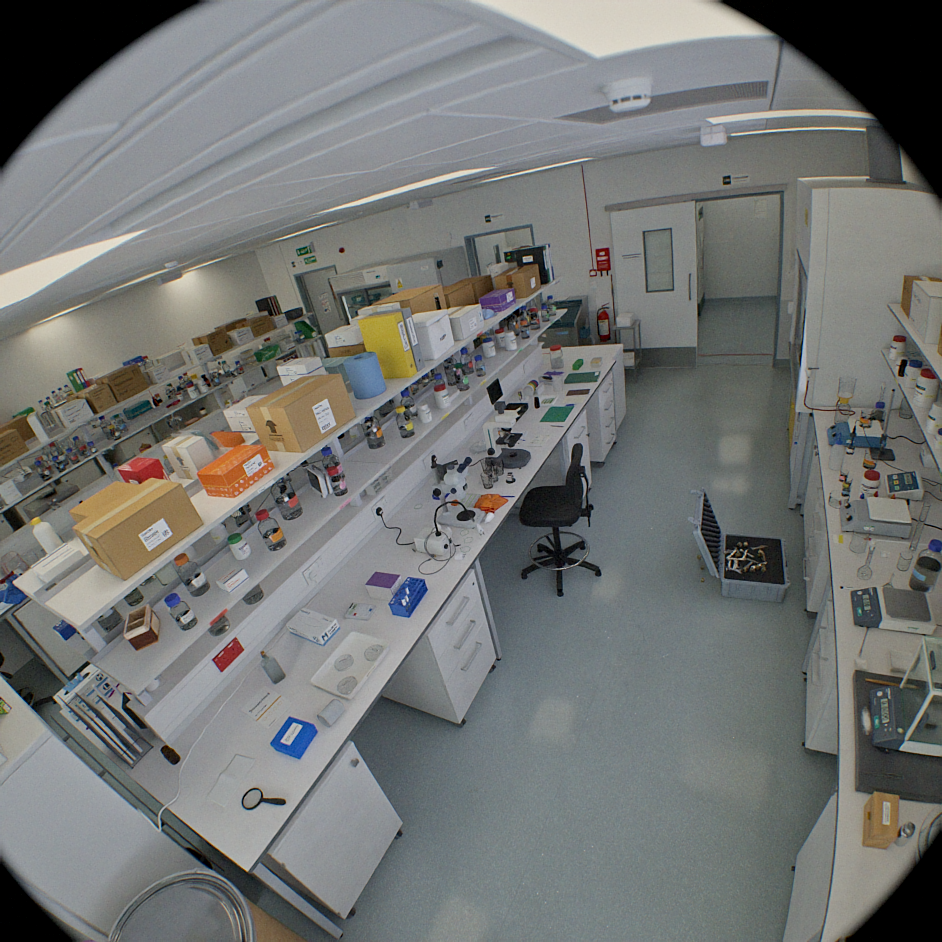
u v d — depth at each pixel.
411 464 3.297
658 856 2.055
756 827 2.042
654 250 6.026
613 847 2.136
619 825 2.211
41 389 6.292
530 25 0.464
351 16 0.346
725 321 7.999
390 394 2.608
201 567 2.118
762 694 2.579
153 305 7.526
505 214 6.625
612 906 1.932
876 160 2.687
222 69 0.396
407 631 2.319
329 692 2.111
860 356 2.947
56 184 0.534
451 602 2.544
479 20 0.414
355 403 2.610
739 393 5.653
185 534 1.747
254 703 2.136
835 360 3.039
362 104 0.721
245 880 2.316
